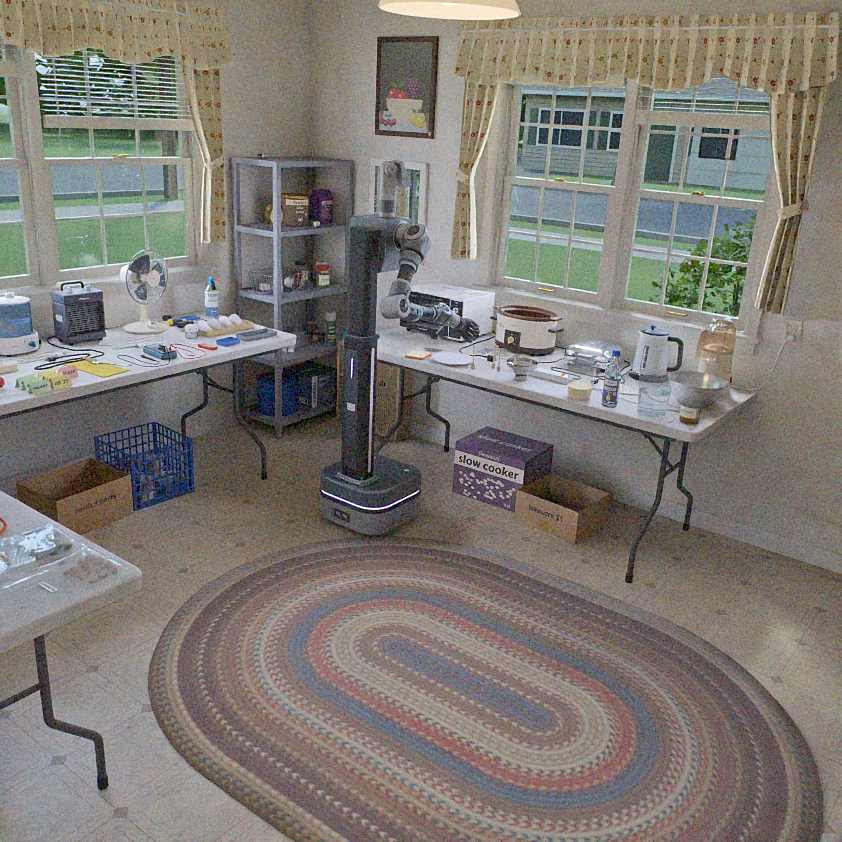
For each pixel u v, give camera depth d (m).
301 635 3.114
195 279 4.634
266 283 4.861
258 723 2.660
